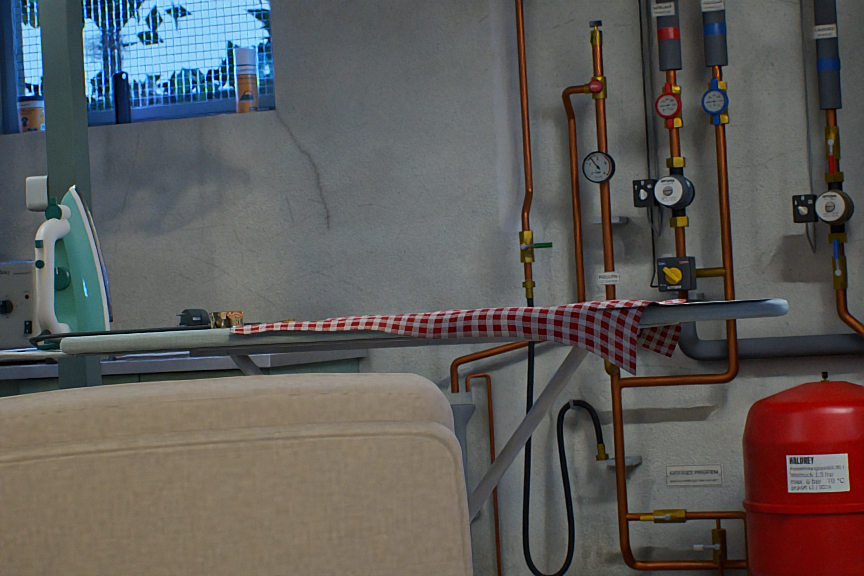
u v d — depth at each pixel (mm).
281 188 6021
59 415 2215
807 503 4985
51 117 3838
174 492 2233
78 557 2224
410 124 5889
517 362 5792
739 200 5583
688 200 5488
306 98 5993
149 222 6162
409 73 5888
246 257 6060
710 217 5609
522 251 5662
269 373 5333
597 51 5592
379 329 3140
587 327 3077
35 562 2214
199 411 2250
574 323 3079
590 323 3078
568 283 5741
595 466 5721
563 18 5739
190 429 2254
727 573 5603
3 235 6325
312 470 2265
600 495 5717
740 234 5583
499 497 5813
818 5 5384
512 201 5792
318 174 5983
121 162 6190
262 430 2251
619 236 5692
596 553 5723
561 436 5686
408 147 5892
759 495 5088
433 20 5863
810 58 5517
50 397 2247
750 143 5572
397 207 5904
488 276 5817
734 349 5479
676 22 5517
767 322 5561
